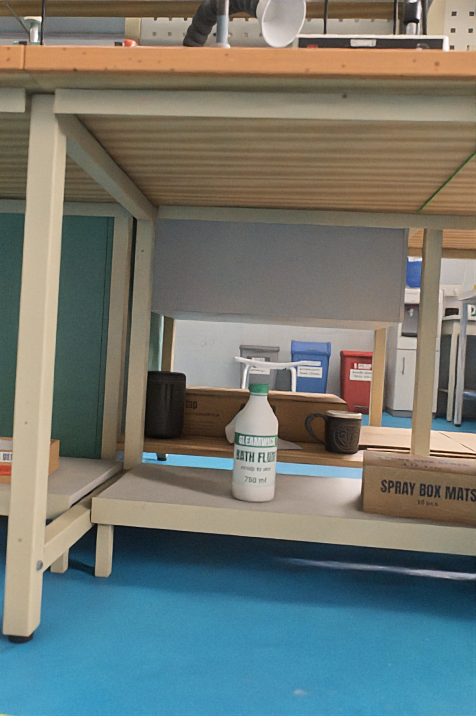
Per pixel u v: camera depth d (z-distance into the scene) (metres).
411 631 0.875
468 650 0.827
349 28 1.364
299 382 4.270
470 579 1.101
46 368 0.776
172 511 0.985
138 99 0.736
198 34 1.149
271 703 0.675
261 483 1.038
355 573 1.097
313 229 1.549
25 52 0.698
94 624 0.839
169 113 0.733
